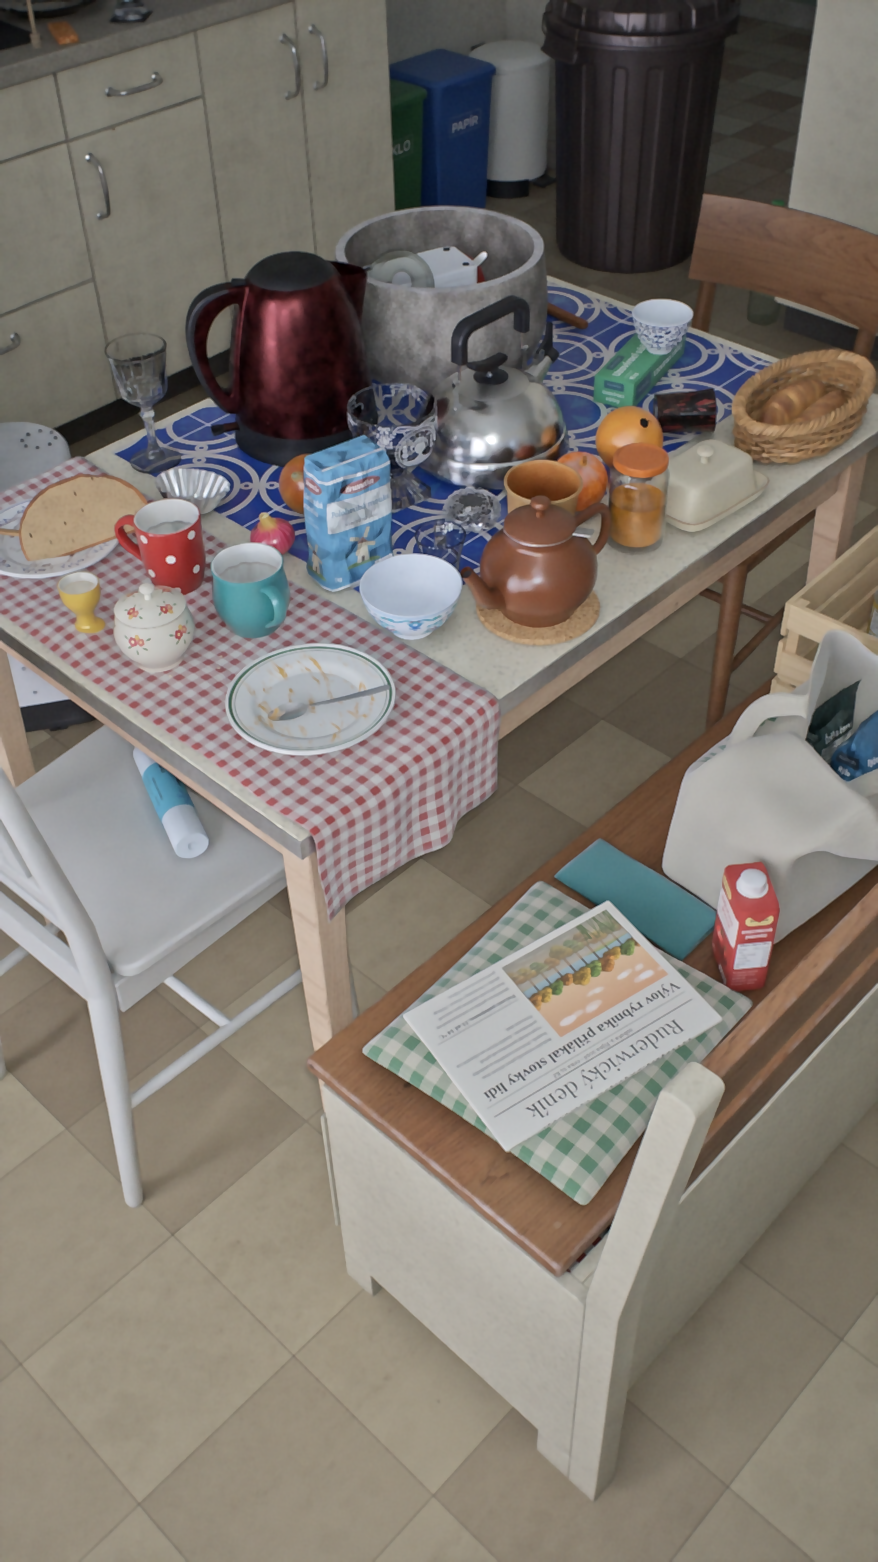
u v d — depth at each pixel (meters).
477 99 4.307
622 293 4.103
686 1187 1.314
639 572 1.780
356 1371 1.821
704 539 1.829
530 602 1.636
